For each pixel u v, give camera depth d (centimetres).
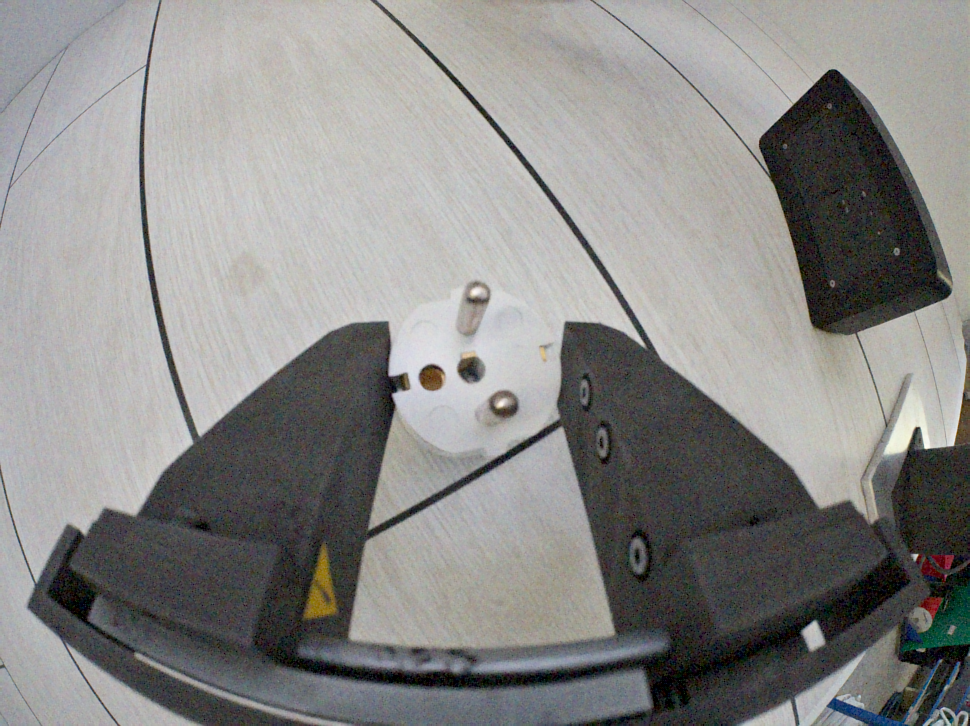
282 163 15.3
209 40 16.6
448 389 10.0
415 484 13.6
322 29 17.7
